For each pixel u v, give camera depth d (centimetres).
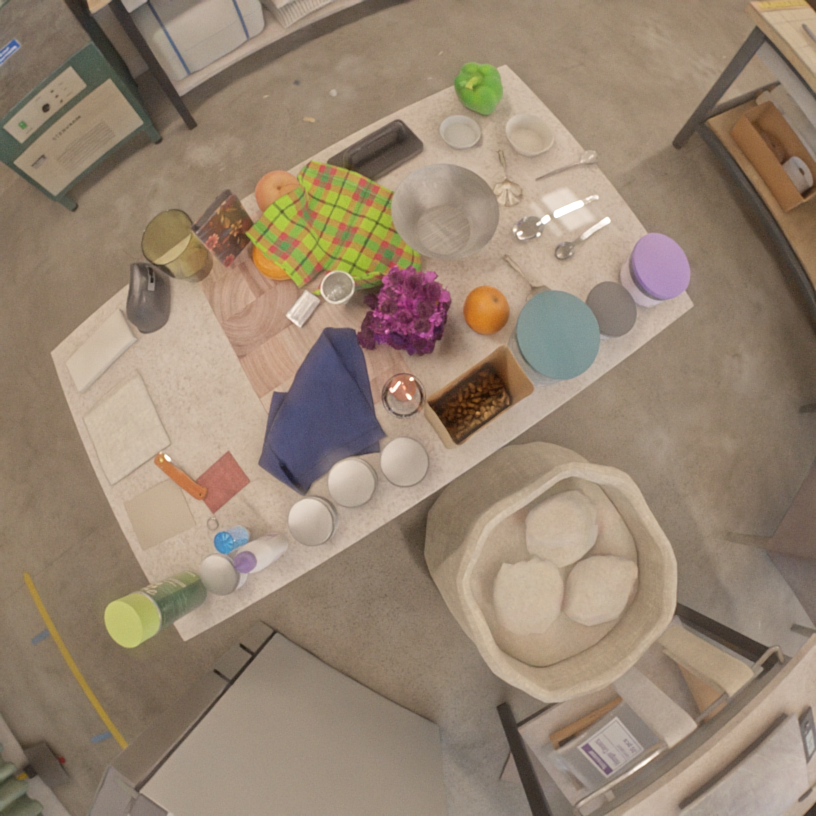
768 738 63.9
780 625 152.0
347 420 76.7
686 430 162.1
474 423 71.0
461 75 74.4
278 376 78.5
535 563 106.4
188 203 176.3
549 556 106.3
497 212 72.8
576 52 179.5
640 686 96.9
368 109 178.0
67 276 175.7
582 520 103.2
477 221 77.7
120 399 78.6
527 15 182.5
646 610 102.7
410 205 77.1
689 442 161.6
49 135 132.4
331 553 75.6
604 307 71.0
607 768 121.0
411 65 180.0
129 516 76.9
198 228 65.9
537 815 88.3
